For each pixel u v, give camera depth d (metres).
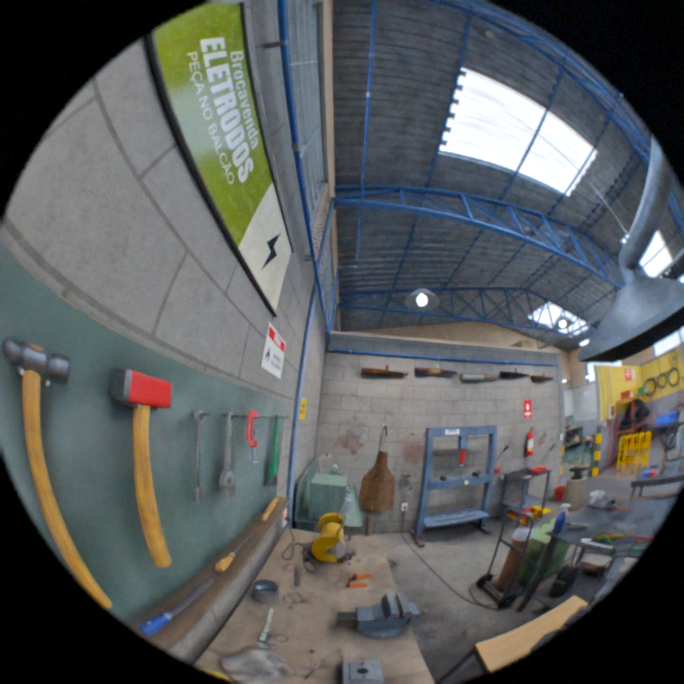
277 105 0.520
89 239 0.136
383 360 3.178
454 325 7.433
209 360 0.510
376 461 2.652
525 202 2.480
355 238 3.427
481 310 6.645
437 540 1.965
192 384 0.413
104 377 0.183
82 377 0.142
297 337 1.487
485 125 1.458
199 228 0.394
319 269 1.927
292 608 0.376
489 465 2.384
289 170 0.856
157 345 0.322
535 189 2.204
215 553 0.361
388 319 6.702
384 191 2.461
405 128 1.699
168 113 0.156
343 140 1.853
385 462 2.567
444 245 3.691
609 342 0.589
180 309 0.383
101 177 0.112
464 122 1.500
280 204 0.817
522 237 2.236
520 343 3.715
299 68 0.599
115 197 0.156
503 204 2.534
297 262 1.284
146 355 0.276
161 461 0.284
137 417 0.211
